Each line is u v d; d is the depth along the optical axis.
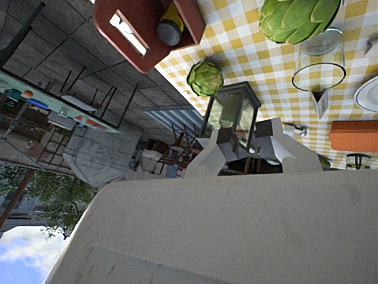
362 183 0.050
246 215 0.059
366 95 0.397
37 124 4.796
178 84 0.630
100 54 1.910
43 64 2.655
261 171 3.704
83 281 0.075
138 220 0.081
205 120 0.552
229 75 0.499
